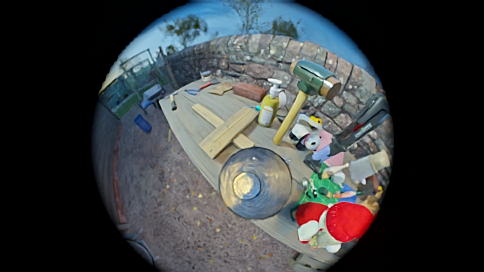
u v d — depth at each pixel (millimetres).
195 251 534
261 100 510
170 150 1228
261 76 755
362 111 86
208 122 402
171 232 616
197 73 1413
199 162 313
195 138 368
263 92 468
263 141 367
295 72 141
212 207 869
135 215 577
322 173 262
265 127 407
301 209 170
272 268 431
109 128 935
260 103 507
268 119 355
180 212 785
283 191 115
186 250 521
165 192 887
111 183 557
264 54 566
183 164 1124
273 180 168
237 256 551
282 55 476
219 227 747
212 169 302
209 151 298
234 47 640
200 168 301
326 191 224
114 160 870
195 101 523
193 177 1042
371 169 157
